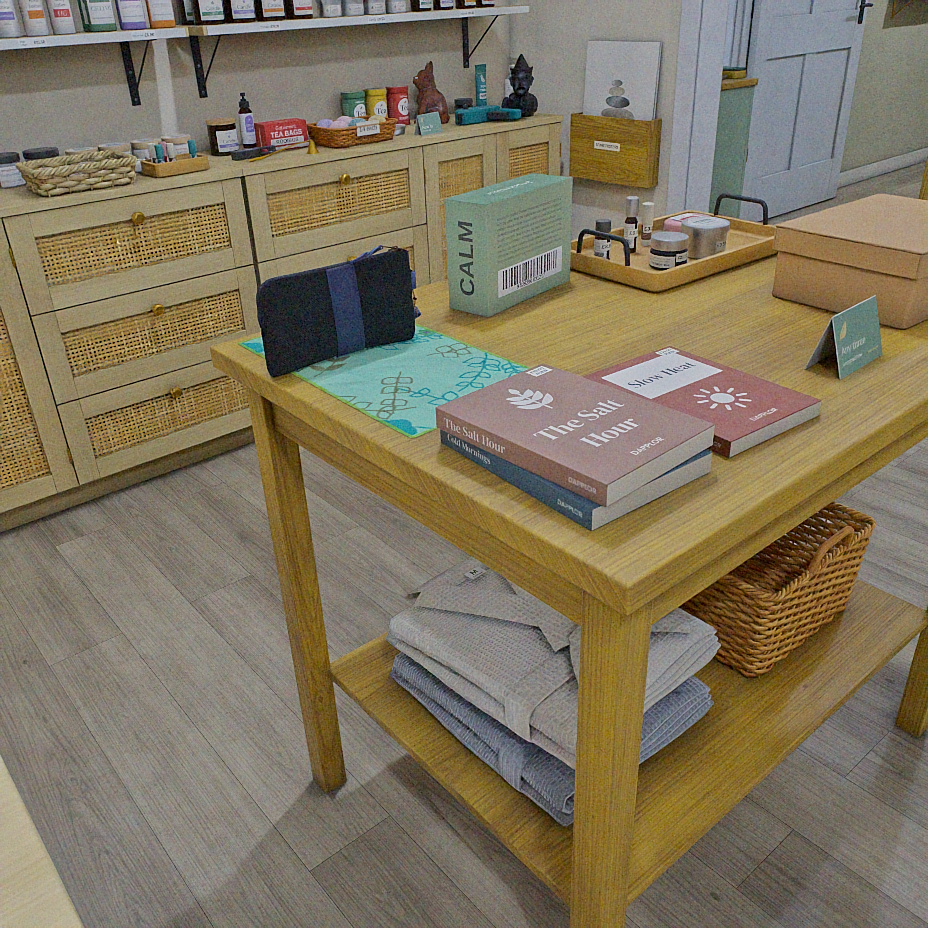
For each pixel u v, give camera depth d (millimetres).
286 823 1425
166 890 1326
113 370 2233
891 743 1522
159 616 1915
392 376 1005
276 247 2409
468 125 2787
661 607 769
